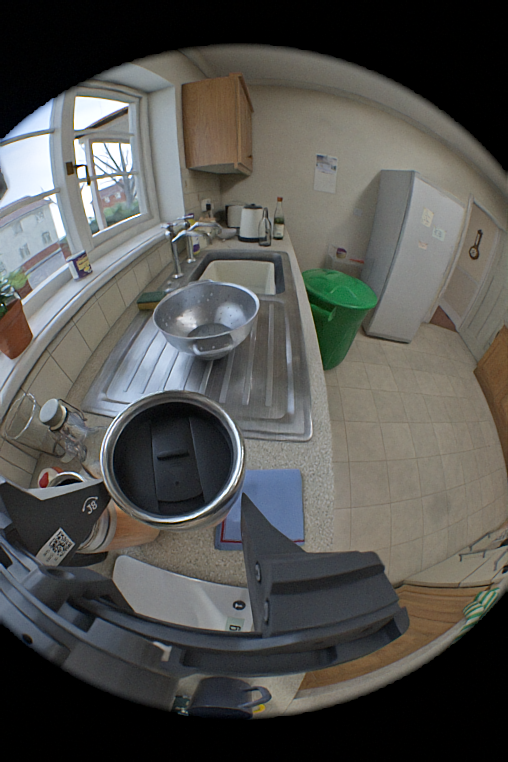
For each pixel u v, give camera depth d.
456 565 0.348
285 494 0.289
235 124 0.511
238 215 1.254
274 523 0.266
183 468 0.113
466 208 0.712
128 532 0.169
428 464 1.066
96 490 0.091
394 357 1.730
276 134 0.915
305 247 1.865
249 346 0.510
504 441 0.888
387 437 1.246
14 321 0.238
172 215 0.945
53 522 0.057
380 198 1.146
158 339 0.539
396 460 1.133
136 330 0.561
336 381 1.568
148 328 0.573
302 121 0.736
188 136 0.574
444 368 1.636
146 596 0.175
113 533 0.141
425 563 0.614
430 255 1.044
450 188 0.658
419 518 0.843
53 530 0.055
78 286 0.443
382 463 1.136
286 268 0.802
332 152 0.961
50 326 0.333
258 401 0.413
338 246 1.772
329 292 1.088
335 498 1.039
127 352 0.513
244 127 0.622
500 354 1.037
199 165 0.747
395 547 0.767
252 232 1.017
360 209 1.372
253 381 0.444
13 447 0.245
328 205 1.442
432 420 1.282
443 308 2.482
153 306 0.618
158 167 0.684
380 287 1.529
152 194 0.795
